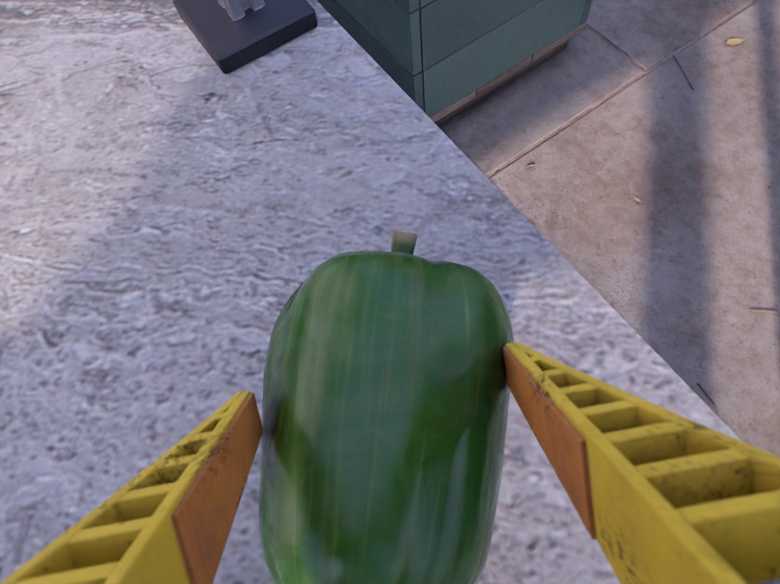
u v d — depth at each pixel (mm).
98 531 97
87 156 284
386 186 263
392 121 280
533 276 238
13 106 303
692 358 1044
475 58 1161
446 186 261
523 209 1210
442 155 269
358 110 285
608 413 109
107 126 292
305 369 152
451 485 142
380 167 268
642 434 98
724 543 74
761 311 1071
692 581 68
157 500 108
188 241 258
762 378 1020
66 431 223
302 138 280
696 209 1181
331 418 142
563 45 1388
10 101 305
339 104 288
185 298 245
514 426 211
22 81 311
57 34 326
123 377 231
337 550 133
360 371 145
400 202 259
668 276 1119
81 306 247
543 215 1200
